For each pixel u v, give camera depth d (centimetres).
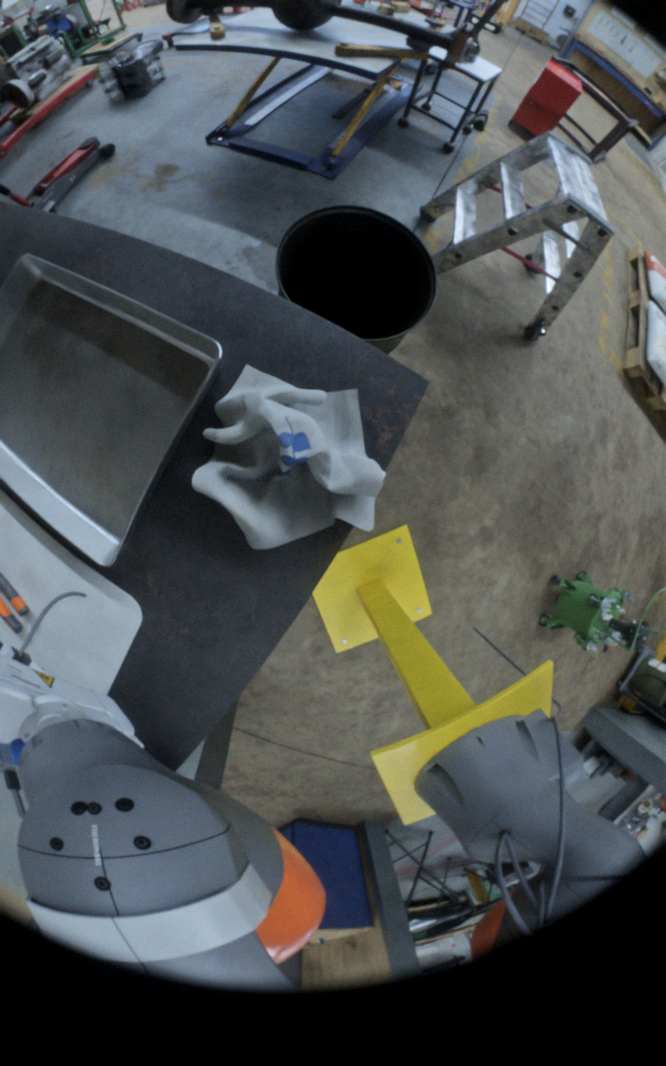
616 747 73.0
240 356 35.2
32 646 33.6
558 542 123.1
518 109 112.2
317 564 34.5
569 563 122.7
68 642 33.7
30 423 34.7
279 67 134.0
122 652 33.7
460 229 98.4
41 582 34.0
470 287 127.1
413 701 57.3
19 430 34.7
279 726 120.7
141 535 34.6
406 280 81.4
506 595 122.5
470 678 121.0
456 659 121.6
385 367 35.2
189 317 35.4
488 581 122.8
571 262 72.2
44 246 36.0
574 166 52.3
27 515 34.3
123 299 30.8
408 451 124.8
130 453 34.5
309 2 44.4
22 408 34.7
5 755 11.1
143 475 34.4
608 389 125.6
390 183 129.1
